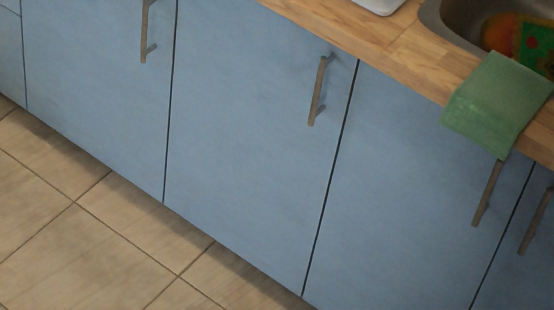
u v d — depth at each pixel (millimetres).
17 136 2819
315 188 2132
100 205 2671
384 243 2081
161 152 2431
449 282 2013
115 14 2261
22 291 2485
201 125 2273
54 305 2463
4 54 2661
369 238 2103
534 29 1888
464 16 1985
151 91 2327
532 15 1891
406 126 1867
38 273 2522
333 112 1975
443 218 1929
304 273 2317
